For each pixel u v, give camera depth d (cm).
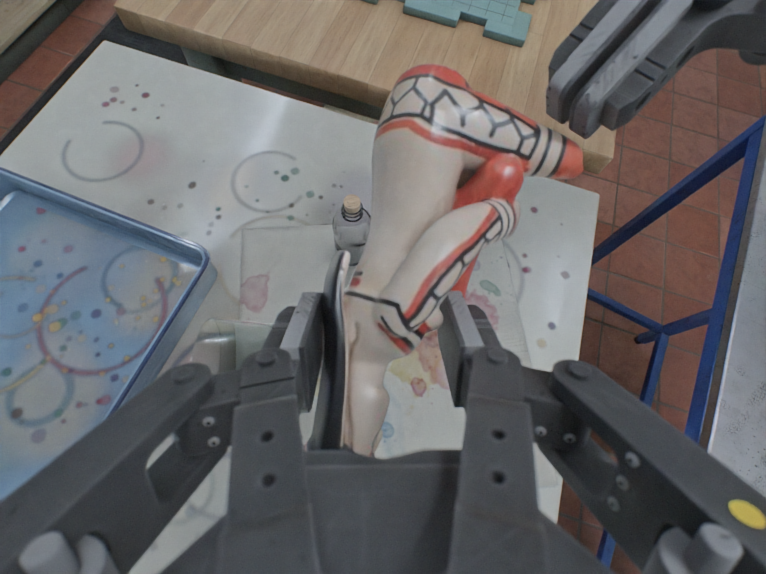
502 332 41.1
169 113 48.5
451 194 12.7
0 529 5.8
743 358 44.3
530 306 42.6
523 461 6.3
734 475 6.6
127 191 44.1
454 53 53.4
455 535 5.0
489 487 5.9
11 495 6.3
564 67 11.6
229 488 5.9
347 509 6.2
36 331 37.3
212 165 46.2
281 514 5.4
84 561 6.1
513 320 41.7
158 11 52.1
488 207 11.8
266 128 48.8
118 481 7.0
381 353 12.0
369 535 5.8
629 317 119.5
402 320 10.7
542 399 9.1
